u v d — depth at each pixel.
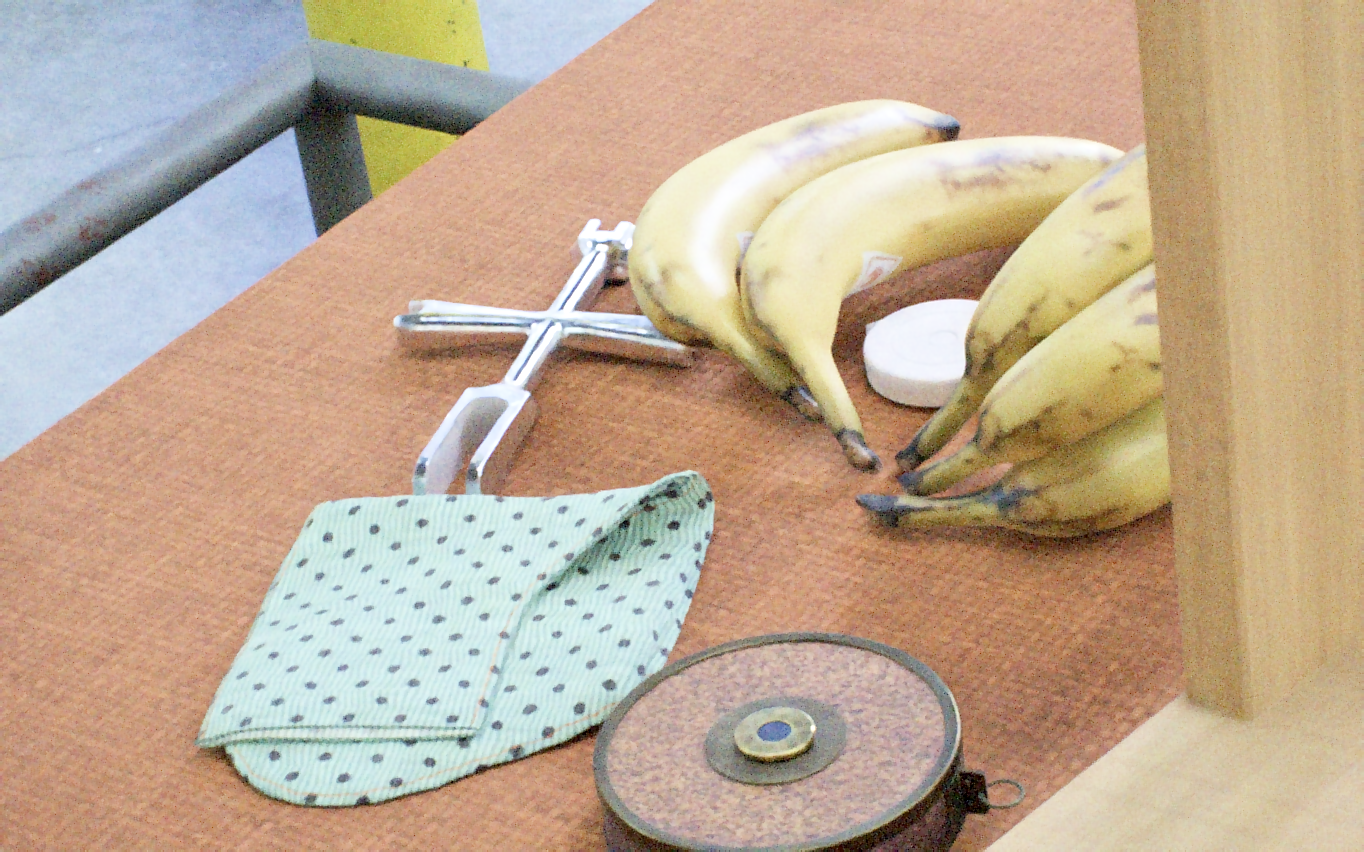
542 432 1.113
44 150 3.482
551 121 1.314
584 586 1.008
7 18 3.794
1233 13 0.791
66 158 3.458
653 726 0.924
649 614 0.987
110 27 3.734
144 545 1.086
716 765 0.904
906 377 1.087
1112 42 1.307
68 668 1.030
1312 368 0.860
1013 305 1.009
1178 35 0.792
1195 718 0.892
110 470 1.129
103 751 0.990
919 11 1.356
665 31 1.372
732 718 0.921
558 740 0.960
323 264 1.237
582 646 0.981
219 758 0.979
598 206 1.247
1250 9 0.795
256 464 1.120
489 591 1.008
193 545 1.082
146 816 0.960
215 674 1.017
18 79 3.645
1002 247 1.162
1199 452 0.853
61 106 3.570
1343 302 0.861
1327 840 0.843
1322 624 0.899
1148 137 0.814
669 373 1.135
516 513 1.037
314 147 2.146
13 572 1.082
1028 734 0.937
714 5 1.388
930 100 1.286
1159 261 0.831
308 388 1.159
